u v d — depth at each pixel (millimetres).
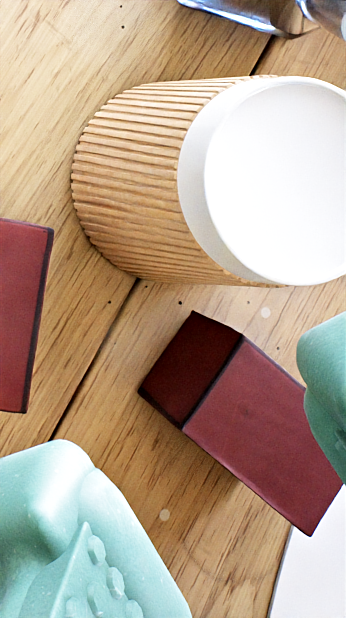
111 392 307
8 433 299
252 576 313
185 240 224
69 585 67
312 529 265
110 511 76
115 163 264
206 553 310
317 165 213
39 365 303
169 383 289
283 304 325
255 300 323
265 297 323
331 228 212
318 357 65
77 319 308
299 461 266
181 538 309
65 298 307
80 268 310
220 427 262
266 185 209
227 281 230
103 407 307
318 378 65
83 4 319
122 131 271
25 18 313
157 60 323
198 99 229
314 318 327
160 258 253
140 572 75
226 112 207
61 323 306
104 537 74
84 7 319
